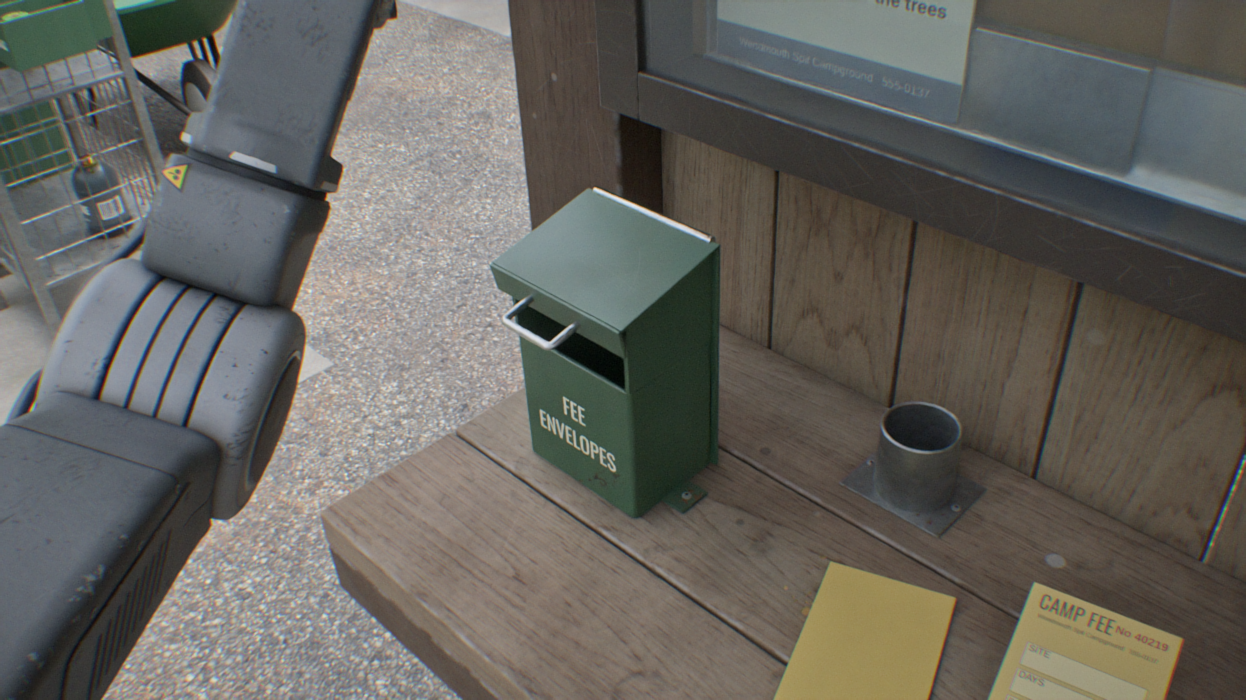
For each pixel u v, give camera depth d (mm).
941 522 818
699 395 832
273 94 448
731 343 1023
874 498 842
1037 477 855
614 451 812
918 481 809
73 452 366
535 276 774
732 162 941
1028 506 831
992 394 850
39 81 2285
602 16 833
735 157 935
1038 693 654
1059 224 633
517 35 986
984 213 667
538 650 738
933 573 780
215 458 419
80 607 308
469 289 2841
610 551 811
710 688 707
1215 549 767
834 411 935
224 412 427
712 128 802
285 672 1855
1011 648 674
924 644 725
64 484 347
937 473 805
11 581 304
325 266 2969
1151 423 759
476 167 3433
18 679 278
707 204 988
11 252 2497
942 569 783
